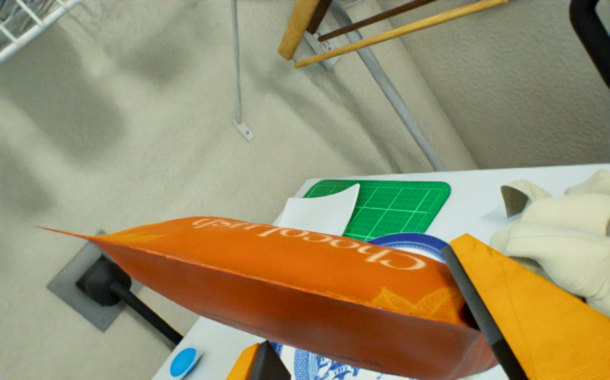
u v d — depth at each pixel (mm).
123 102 865
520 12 1027
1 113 760
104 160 845
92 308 826
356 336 87
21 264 772
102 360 839
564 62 1051
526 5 1009
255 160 1014
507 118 1245
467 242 85
